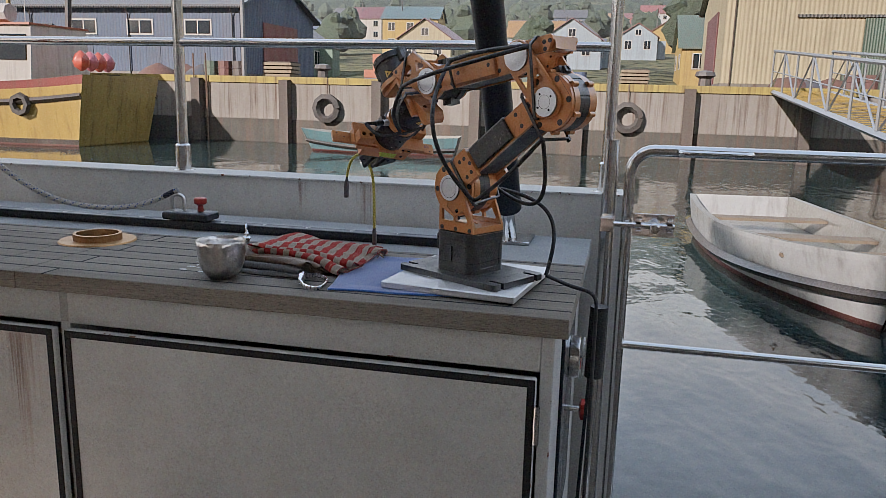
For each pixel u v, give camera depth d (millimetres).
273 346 1837
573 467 1866
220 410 1241
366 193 1852
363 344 1180
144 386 1266
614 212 1675
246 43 1890
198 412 1252
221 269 1233
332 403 1192
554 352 1114
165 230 1669
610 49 1698
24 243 1498
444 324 1122
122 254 1423
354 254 1398
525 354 1124
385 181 1851
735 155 1551
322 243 1433
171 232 1648
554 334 1087
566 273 1361
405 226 1845
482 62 1151
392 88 1302
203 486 1278
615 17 1681
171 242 1543
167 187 1972
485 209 1277
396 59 1309
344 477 1213
